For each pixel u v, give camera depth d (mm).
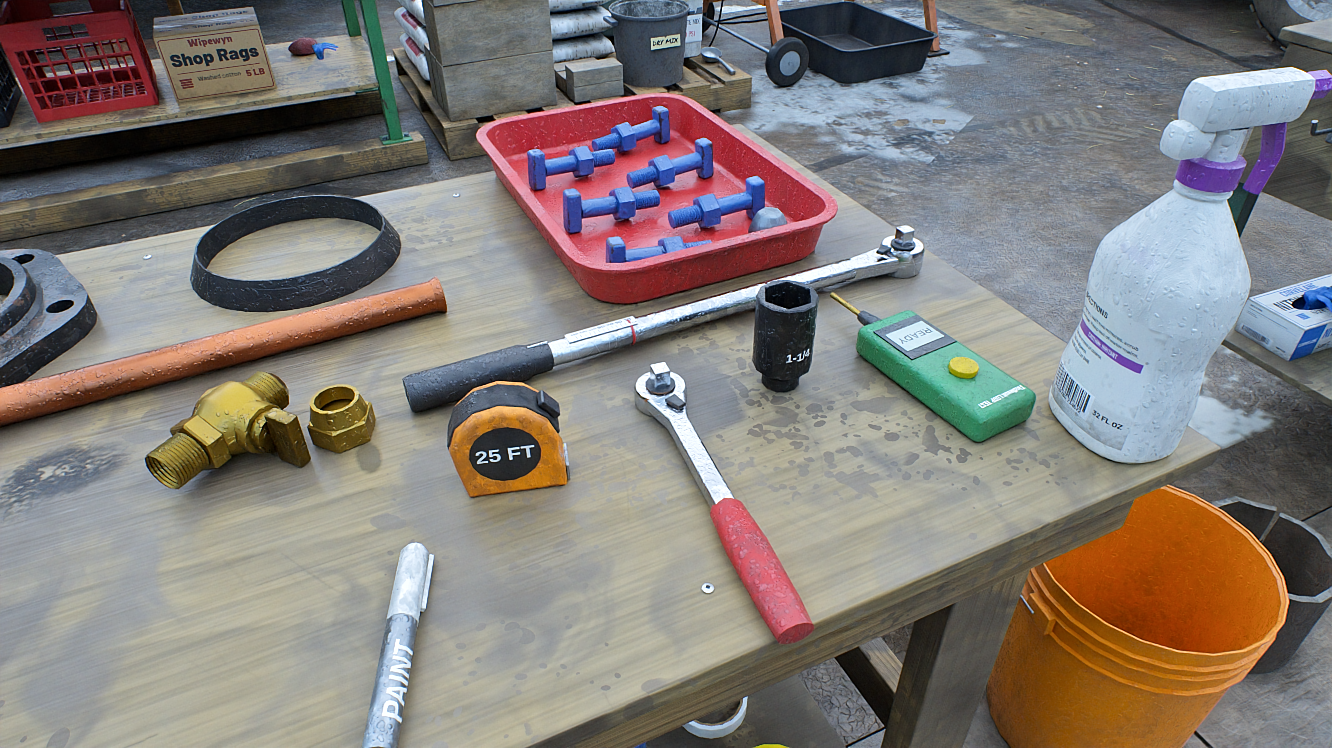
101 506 590
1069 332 2142
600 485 601
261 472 616
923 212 2676
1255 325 1679
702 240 875
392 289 815
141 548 560
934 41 3919
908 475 605
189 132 3165
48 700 472
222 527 574
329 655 493
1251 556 1121
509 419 555
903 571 537
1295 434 1828
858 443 633
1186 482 1717
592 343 704
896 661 1101
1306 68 1385
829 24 4159
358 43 3175
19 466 624
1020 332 745
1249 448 1795
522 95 3059
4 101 2575
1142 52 3936
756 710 1049
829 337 743
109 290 820
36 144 2981
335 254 871
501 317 774
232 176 2767
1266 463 1758
